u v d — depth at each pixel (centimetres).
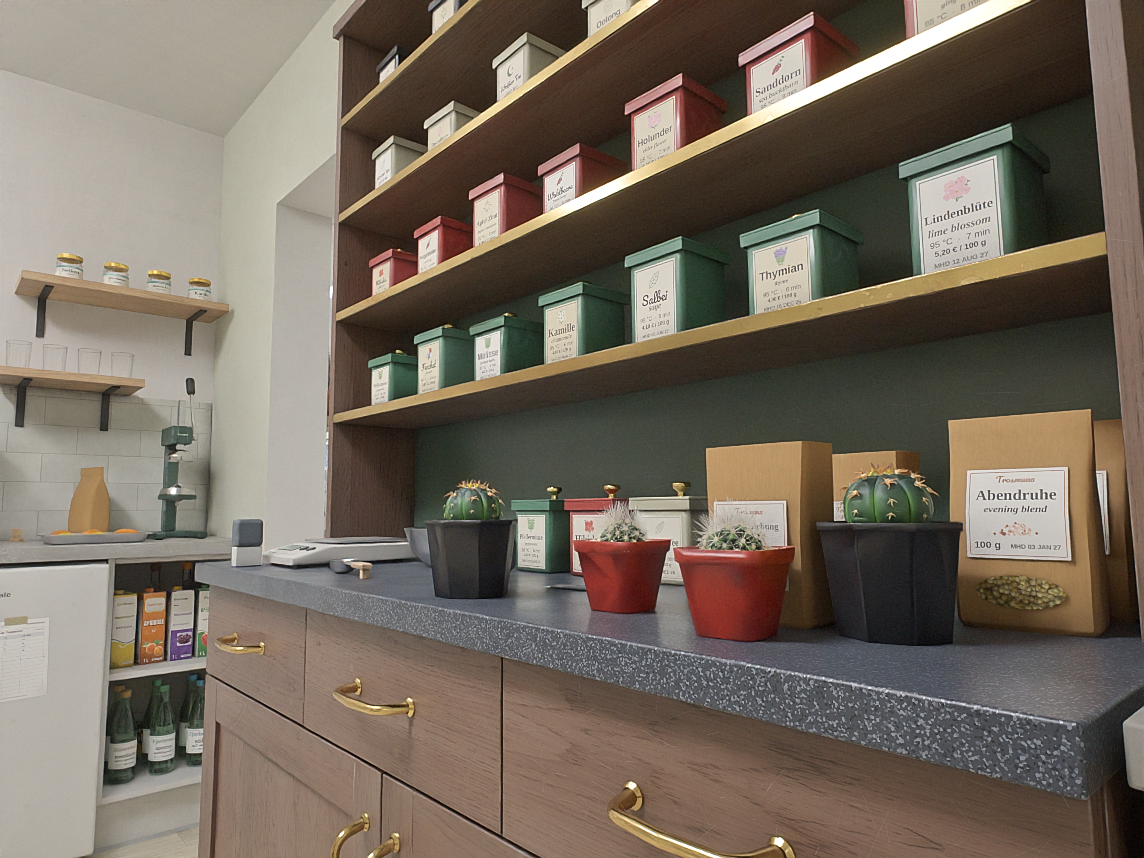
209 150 302.4
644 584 68.4
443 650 76.5
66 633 205.7
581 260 119.8
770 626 54.4
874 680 41.1
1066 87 71.1
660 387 112.2
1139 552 51.4
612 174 111.8
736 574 52.7
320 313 260.0
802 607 58.1
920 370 83.1
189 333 290.7
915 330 76.8
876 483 54.6
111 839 217.3
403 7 156.0
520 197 124.5
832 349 85.9
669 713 53.4
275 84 261.8
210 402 294.4
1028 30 62.5
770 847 45.5
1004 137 64.1
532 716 65.0
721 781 49.7
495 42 133.1
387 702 84.7
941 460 80.8
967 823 38.1
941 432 81.0
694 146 84.7
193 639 245.6
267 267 255.7
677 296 91.7
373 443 161.0
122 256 278.1
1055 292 63.4
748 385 100.5
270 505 242.9
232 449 271.9
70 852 202.2
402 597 81.3
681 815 52.0
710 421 105.0
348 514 155.8
